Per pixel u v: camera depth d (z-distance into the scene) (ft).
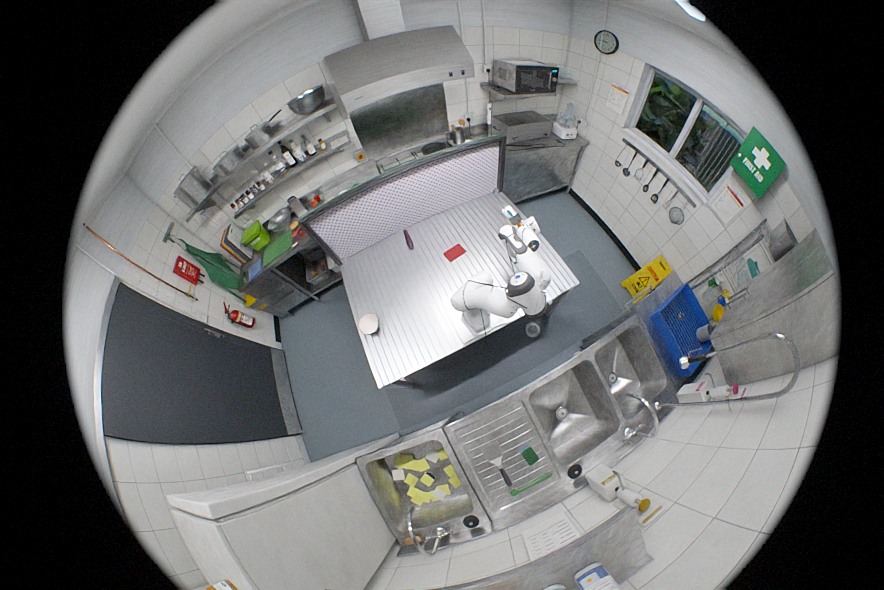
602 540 0.920
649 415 3.021
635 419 3.058
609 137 5.087
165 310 2.577
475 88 4.829
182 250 3.475
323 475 2.480
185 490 1.319
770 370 0.843
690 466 1.302
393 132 5.405
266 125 2.887
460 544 2.421
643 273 5.970
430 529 2.805
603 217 7.587
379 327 4.831
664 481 1.467
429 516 3.197
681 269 4.947
